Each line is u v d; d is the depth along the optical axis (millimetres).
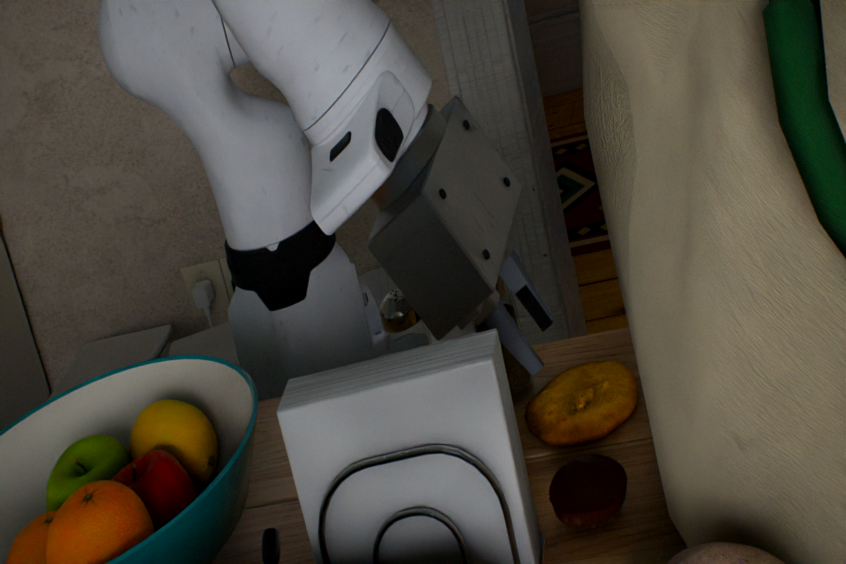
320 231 1499
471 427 894
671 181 793
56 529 948
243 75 2556
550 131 3951
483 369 880
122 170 2677
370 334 1551
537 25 4116
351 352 1530
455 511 916
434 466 908
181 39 1409
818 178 679
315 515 933
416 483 914
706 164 760
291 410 911
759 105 738
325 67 963
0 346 2707
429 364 898
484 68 2433
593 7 791
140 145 2650
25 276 2804
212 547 981
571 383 1083
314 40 957
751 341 771
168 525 931
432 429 899
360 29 968
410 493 917
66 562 937
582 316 2712
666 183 797
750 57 734
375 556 928
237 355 1555
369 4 985
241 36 971
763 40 729
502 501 900
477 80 2443
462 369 882
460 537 914
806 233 744
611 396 1052
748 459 799
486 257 986
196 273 2706
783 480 798
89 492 960
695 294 783
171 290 2740
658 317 819
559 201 2632
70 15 2594
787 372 772
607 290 3086
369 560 938
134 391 1155
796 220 745
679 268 794
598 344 1151
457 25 2418
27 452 1139
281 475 1144
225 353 1688
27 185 2734
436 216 966
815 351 764
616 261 902
